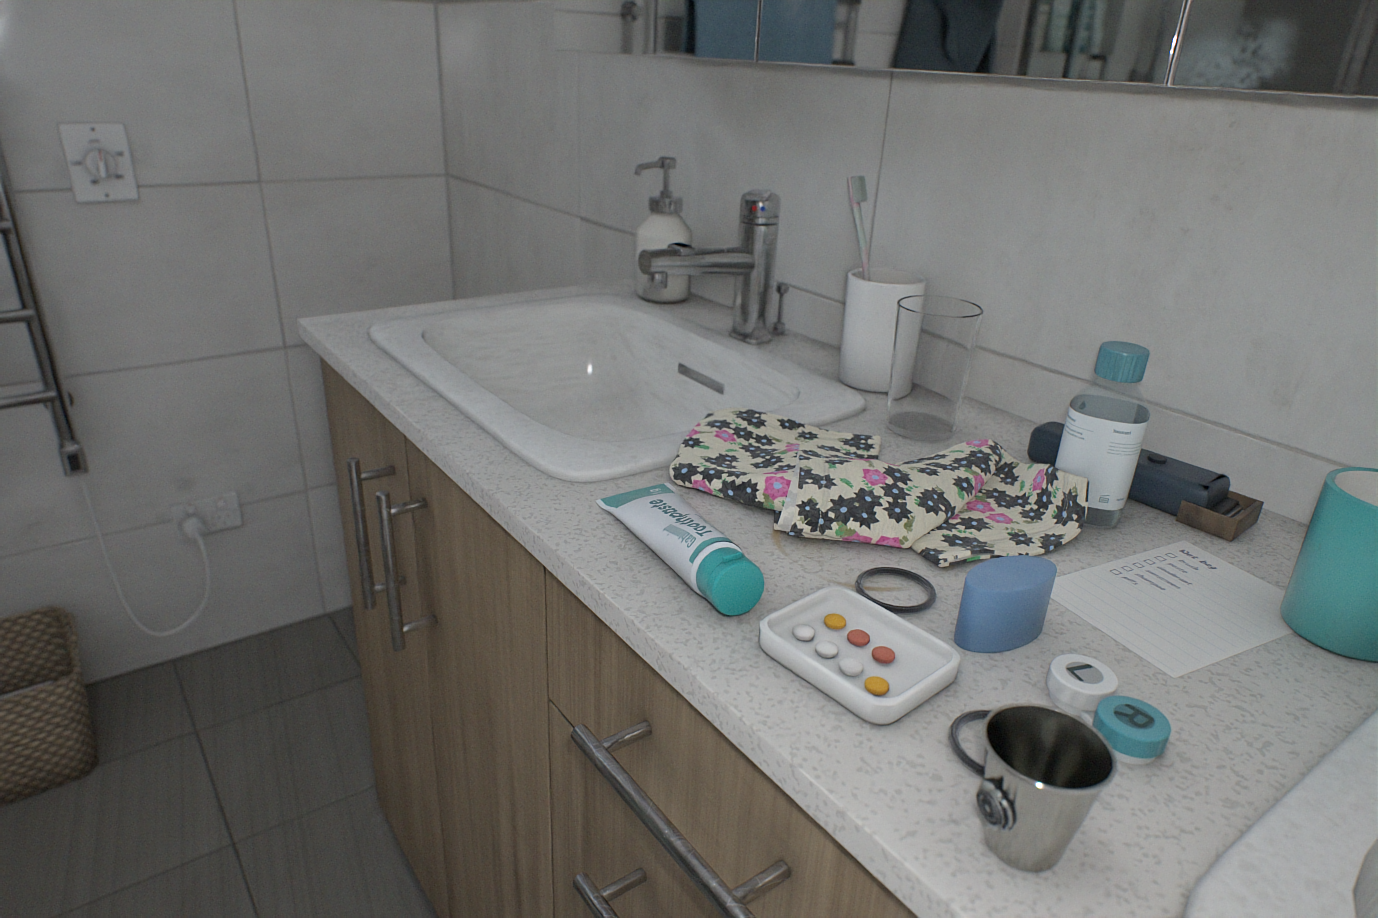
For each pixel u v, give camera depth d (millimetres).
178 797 1482
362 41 1598
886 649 475
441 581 842
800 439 742
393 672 1074
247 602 1851
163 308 1567
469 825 946
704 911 552
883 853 371
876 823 380
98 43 1384
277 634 1894
